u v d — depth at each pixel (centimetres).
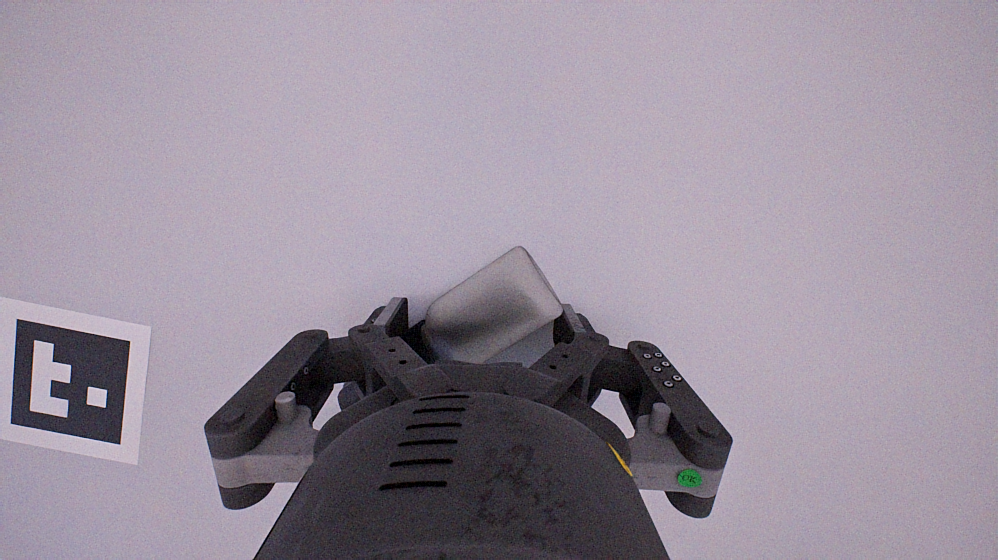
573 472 5.5
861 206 19.5
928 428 21.0
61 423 20.8
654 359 13.5
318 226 19.6
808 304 20.1
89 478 21.2
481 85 18.8
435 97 18.8
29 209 19.4
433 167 19.2
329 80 18.7
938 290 20.1
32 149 19.1
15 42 18.5
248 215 19.5
